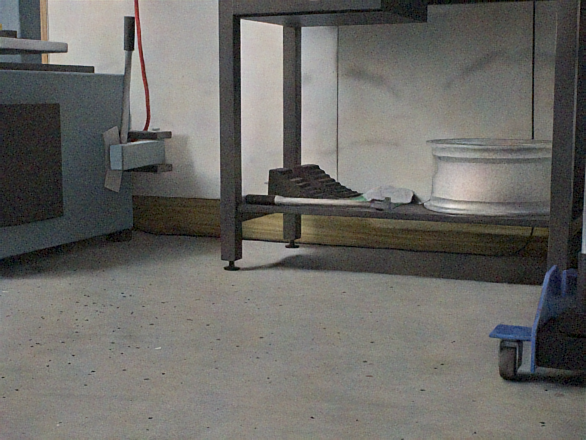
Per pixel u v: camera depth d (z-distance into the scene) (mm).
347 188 2999
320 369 1755
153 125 3482
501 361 1667
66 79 2957
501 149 2431
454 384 1659
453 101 2993
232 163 2708
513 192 2452
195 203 3451
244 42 3279
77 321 2136
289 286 2528
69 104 2979
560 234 2340
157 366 1777
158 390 1631
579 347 1606
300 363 1795
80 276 2676
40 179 2823
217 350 1889
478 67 2945
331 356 1843
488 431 1424
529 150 2440
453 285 2534
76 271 2753
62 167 2965
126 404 1556
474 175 2485
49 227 2922
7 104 2672
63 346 1921
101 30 3525
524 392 1611
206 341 1959
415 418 1484
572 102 2286
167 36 3408
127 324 2108
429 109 3030
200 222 3453
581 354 1606
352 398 1585
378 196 2774
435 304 2302
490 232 3000
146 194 3534
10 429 1437
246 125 3318
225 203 2735
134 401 1572
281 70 3233
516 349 1667
